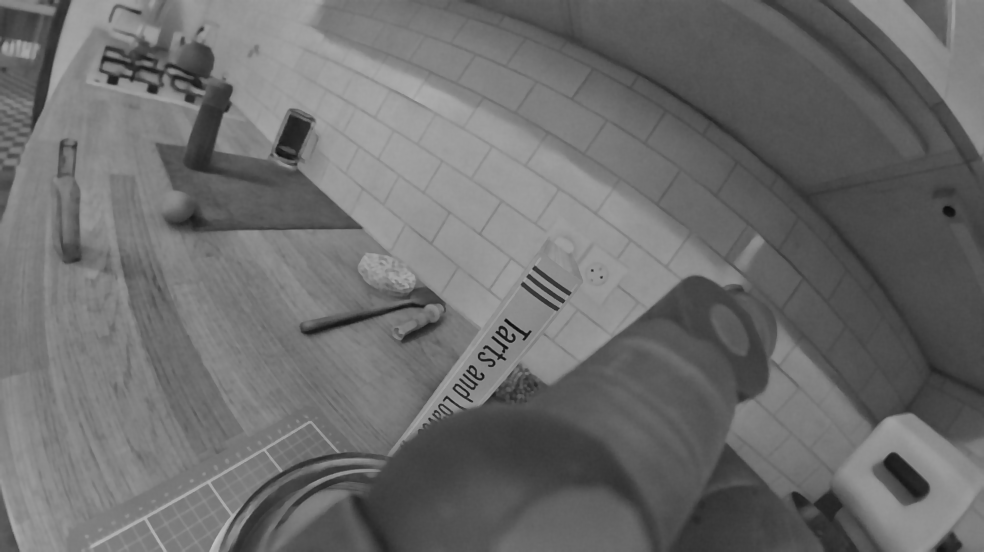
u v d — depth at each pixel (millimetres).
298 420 211
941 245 141
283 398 220
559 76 468
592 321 500
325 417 232
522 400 417
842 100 169
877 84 119
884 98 120
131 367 133
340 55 619
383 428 264
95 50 360
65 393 78
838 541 157
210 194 358
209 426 154
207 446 142
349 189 639
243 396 194
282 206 481
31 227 96
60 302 103
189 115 512
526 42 477
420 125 564
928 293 196
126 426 105
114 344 131
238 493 133
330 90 637
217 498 120
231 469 142
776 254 384
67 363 89
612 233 474
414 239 594
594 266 480
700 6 215
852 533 112
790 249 374
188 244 265
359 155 621
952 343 171
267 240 382
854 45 114
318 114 656
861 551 93
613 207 469
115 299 152
